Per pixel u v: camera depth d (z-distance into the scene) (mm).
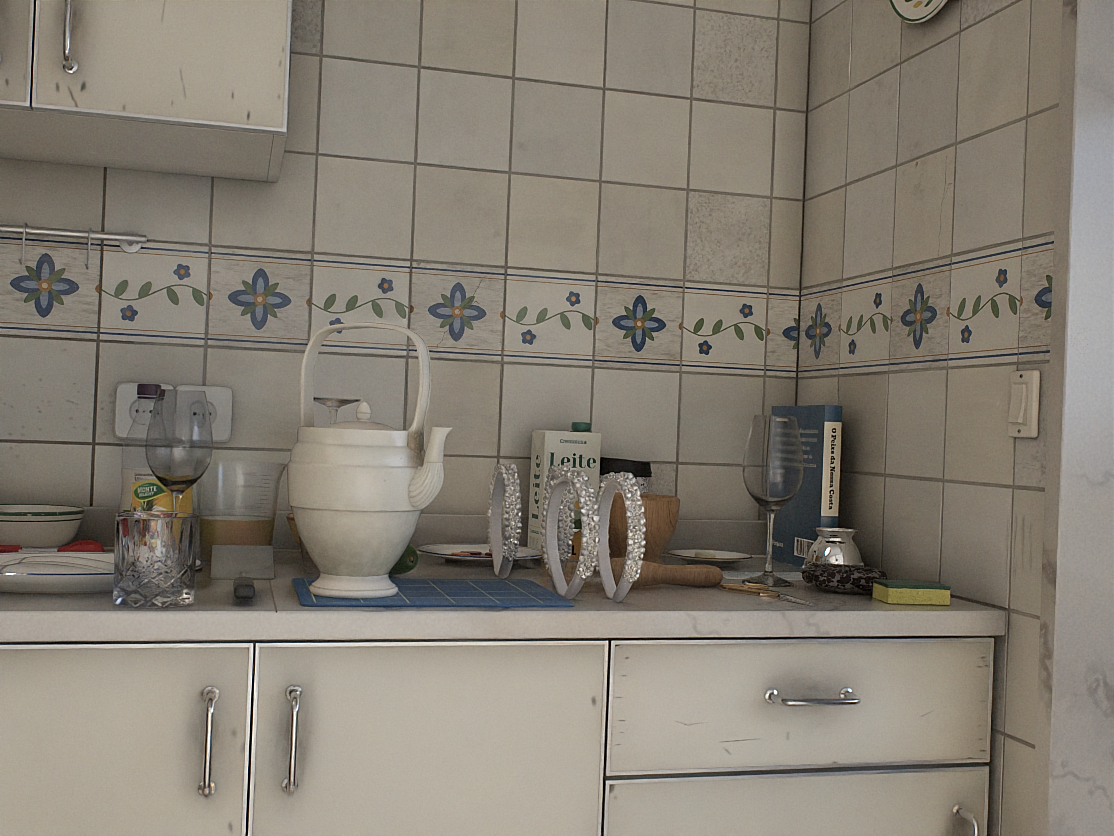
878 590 1525
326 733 1275
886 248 1783
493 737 1321
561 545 1545
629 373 1971
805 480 1864
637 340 1974
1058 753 1378
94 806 1216
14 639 1178
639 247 1975
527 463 1927
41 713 1203
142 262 1776
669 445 1989
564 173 1942
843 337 1897
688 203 1997
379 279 1866
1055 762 1377
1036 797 1397
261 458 1821
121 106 1452
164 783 1233
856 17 1899
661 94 1985
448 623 1288
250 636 1235
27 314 1737
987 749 1479
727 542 1993
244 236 1814
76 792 1211
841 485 1884
